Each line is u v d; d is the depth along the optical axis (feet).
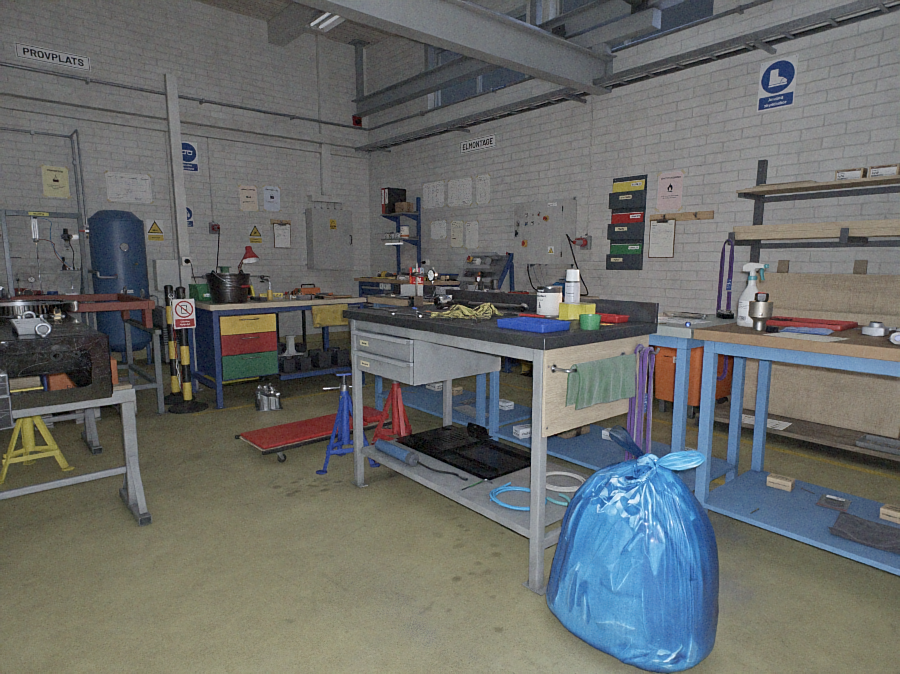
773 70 13.259
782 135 13.237
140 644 5.658
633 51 15.870
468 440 9.443
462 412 11.732
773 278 13.332
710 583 5.174
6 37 17.991
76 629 5.898
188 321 13.927
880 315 11.450
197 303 14.604
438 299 9.198
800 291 12.897
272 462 10.574
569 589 5.562
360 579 6.745
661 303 15.887
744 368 8.706
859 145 12.161
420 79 22.038
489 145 20.424
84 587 6.632
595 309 8.006
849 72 12.192
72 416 11.259
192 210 21.896
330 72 24.897
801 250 13.143
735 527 8.091
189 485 9.526
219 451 11.180
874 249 12.118
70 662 5.429
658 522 5.048
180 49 21.069
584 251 17.703
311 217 24.442
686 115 14.889
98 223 18.702
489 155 20.484
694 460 5.123
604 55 15.650
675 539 5.014
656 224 15.645
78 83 19.245
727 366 13.122
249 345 14.723
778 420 12.370
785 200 13.170
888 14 11.642
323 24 20.499
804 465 10.527
